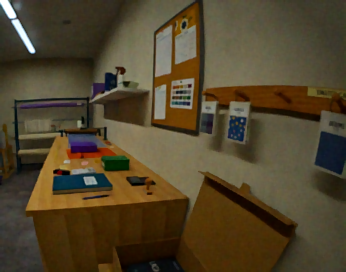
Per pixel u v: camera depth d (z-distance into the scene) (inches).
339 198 9.72
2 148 147.88
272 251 15.83
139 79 55.26
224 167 25.97
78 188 36.35
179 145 38.06
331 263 9.88
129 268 31.40
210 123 25.07
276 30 12.48
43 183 41.12
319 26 7.50
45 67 144.07
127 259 33.14
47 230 31.72
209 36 23.47
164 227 36.76
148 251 33.29
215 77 24.79
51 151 74.15
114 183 41.85
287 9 9.88
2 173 156.51
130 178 43.47
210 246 25.79
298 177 14.31
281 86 14.05
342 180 9.39
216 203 26.13
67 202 32.84
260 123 18.58
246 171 21.79
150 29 42.58
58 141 99.35
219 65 23.30
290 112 14.21
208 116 25.25
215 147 27.54
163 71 39.42
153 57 42.84
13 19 63.29
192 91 30.50
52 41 104.07
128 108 68.56
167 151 43.34
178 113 36.22
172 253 34.71
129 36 58.74
